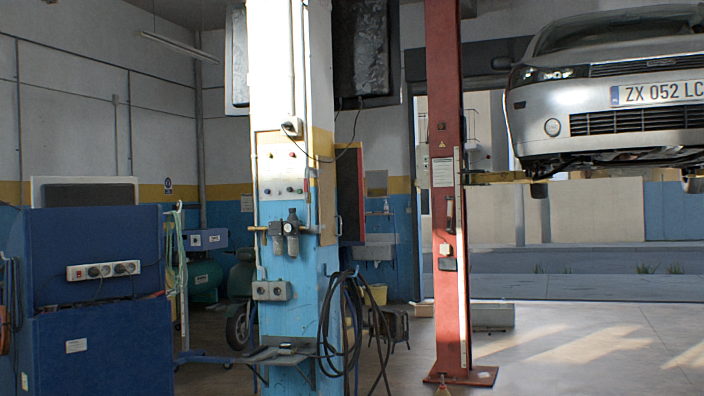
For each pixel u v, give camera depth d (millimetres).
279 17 2796
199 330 7585
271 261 2818
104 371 2415
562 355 5837
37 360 2247
